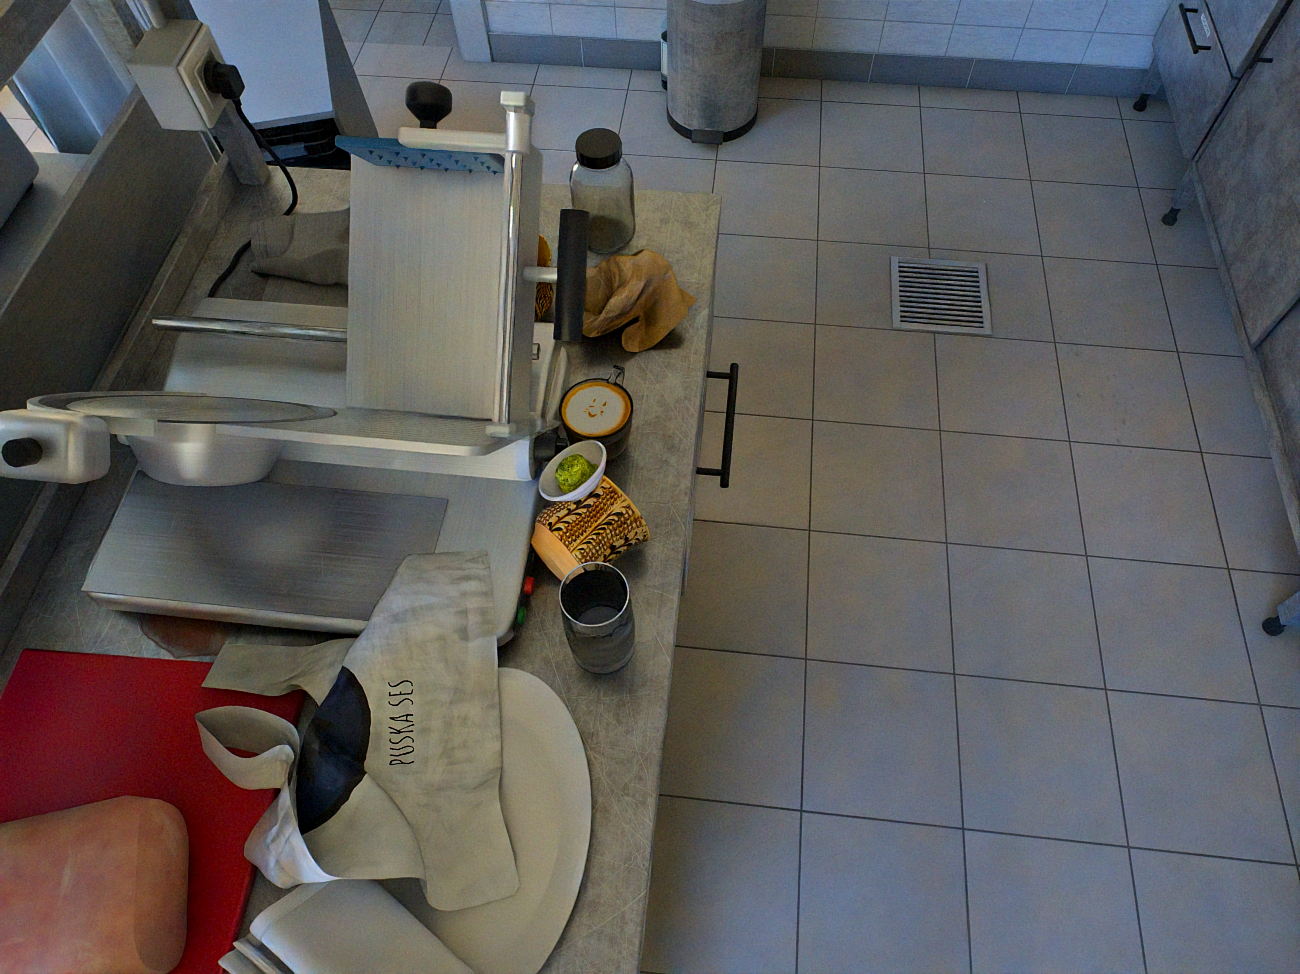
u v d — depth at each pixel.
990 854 1.637
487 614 0.871
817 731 1.758
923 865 1.630
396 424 0.845
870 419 2.136
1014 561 1.939
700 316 1.131
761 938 1.574
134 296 1.151
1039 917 1.583
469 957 0.759
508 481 0.952
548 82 2.815
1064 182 2.543
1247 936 1.560
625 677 0.892
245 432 0.754
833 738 1.751
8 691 0.879
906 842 1.651
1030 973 1.538
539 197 0.885
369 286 0.913
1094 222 2.460
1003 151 2.615
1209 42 2.215
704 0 2.287
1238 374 2.186
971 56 2.681
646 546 0.966
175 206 1.218
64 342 1.036
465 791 0.827
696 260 1.180
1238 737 1.737
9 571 0.919
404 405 0.930
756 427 2.130
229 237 1.218
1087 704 1.776
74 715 0.866
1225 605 1.878
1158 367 2.201
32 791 0.829
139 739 0.853
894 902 1.599
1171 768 1.710
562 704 0.855
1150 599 1.888
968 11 2.566
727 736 1.757
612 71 2.838
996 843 1.647
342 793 0.757
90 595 0.896
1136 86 2.693
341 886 0.725
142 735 0.855
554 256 1.189
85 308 1.065
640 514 0.893
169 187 1.201
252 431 0.753
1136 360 2.213
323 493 0.945
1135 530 1.972
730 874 1.628
